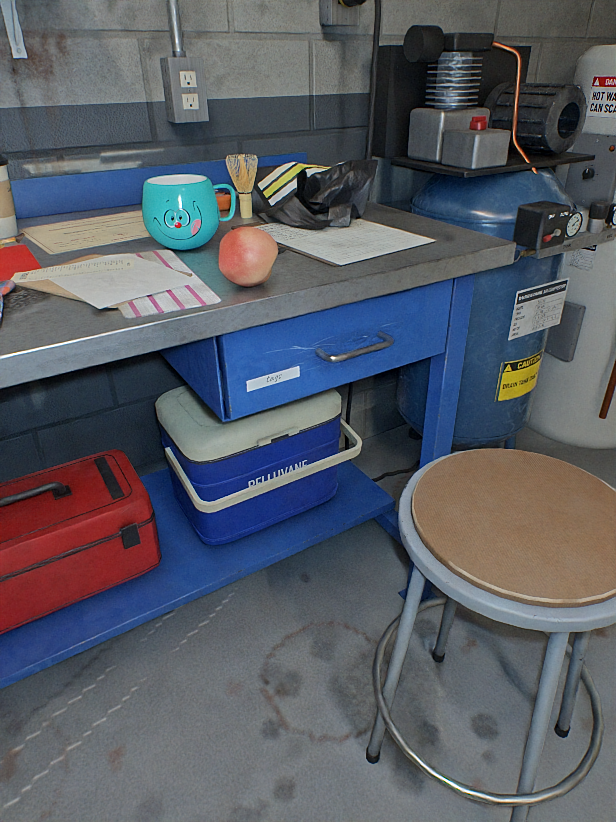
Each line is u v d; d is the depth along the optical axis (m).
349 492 1.486
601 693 1.221
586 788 1.062
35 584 1.102
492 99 1.464
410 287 0.884
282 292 0.770
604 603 0.692
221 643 1.337
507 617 0.689
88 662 1.298
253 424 1.206
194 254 0.930
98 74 1.139
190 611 1.417
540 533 0.779
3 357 0.612
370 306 0.897
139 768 1.101
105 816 1.031
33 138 1.128
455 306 1.018
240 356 0.808
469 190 1.355
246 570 1.269
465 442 1.653
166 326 0.696
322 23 1.314
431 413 1.151
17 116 1.099
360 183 1.088
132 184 1.246
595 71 1.543
